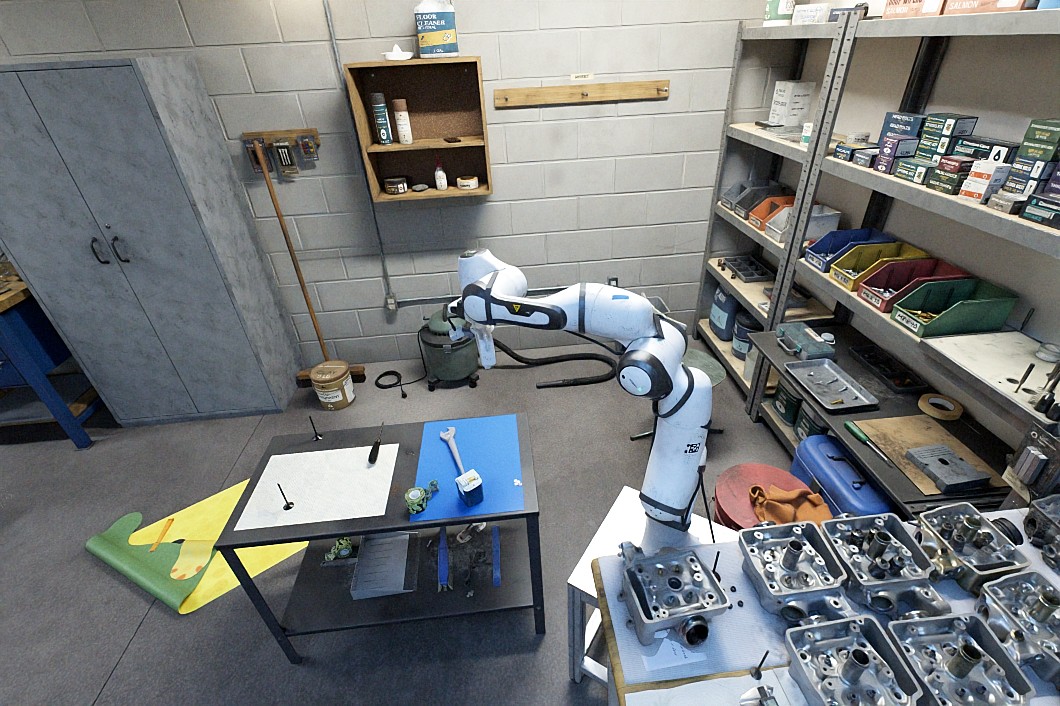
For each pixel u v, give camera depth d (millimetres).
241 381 2726
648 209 2913
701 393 996
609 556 1145
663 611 945
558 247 2987
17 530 2233
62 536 2194
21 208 2149
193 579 1977
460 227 2864
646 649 968
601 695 1572
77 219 2195
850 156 1803
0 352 2348
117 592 1951
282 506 1441
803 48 2500
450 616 1639
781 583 1007
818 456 1781
